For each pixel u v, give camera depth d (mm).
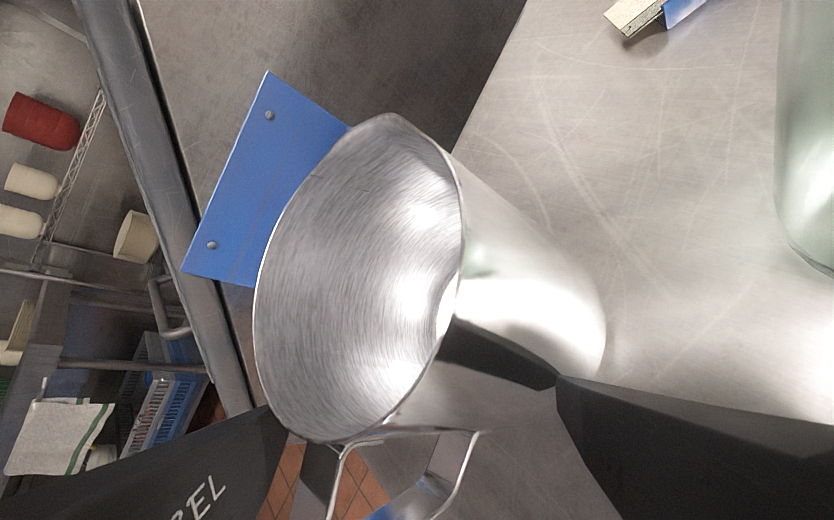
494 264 64
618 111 138
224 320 347
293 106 301
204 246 299
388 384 124
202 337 339
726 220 107
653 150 126
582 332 97
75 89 1661
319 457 80
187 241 298
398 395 121
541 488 122
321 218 112
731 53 118
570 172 144
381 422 59
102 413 1493
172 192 278
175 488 57
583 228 135
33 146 1648
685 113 122
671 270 113
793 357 91
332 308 122
